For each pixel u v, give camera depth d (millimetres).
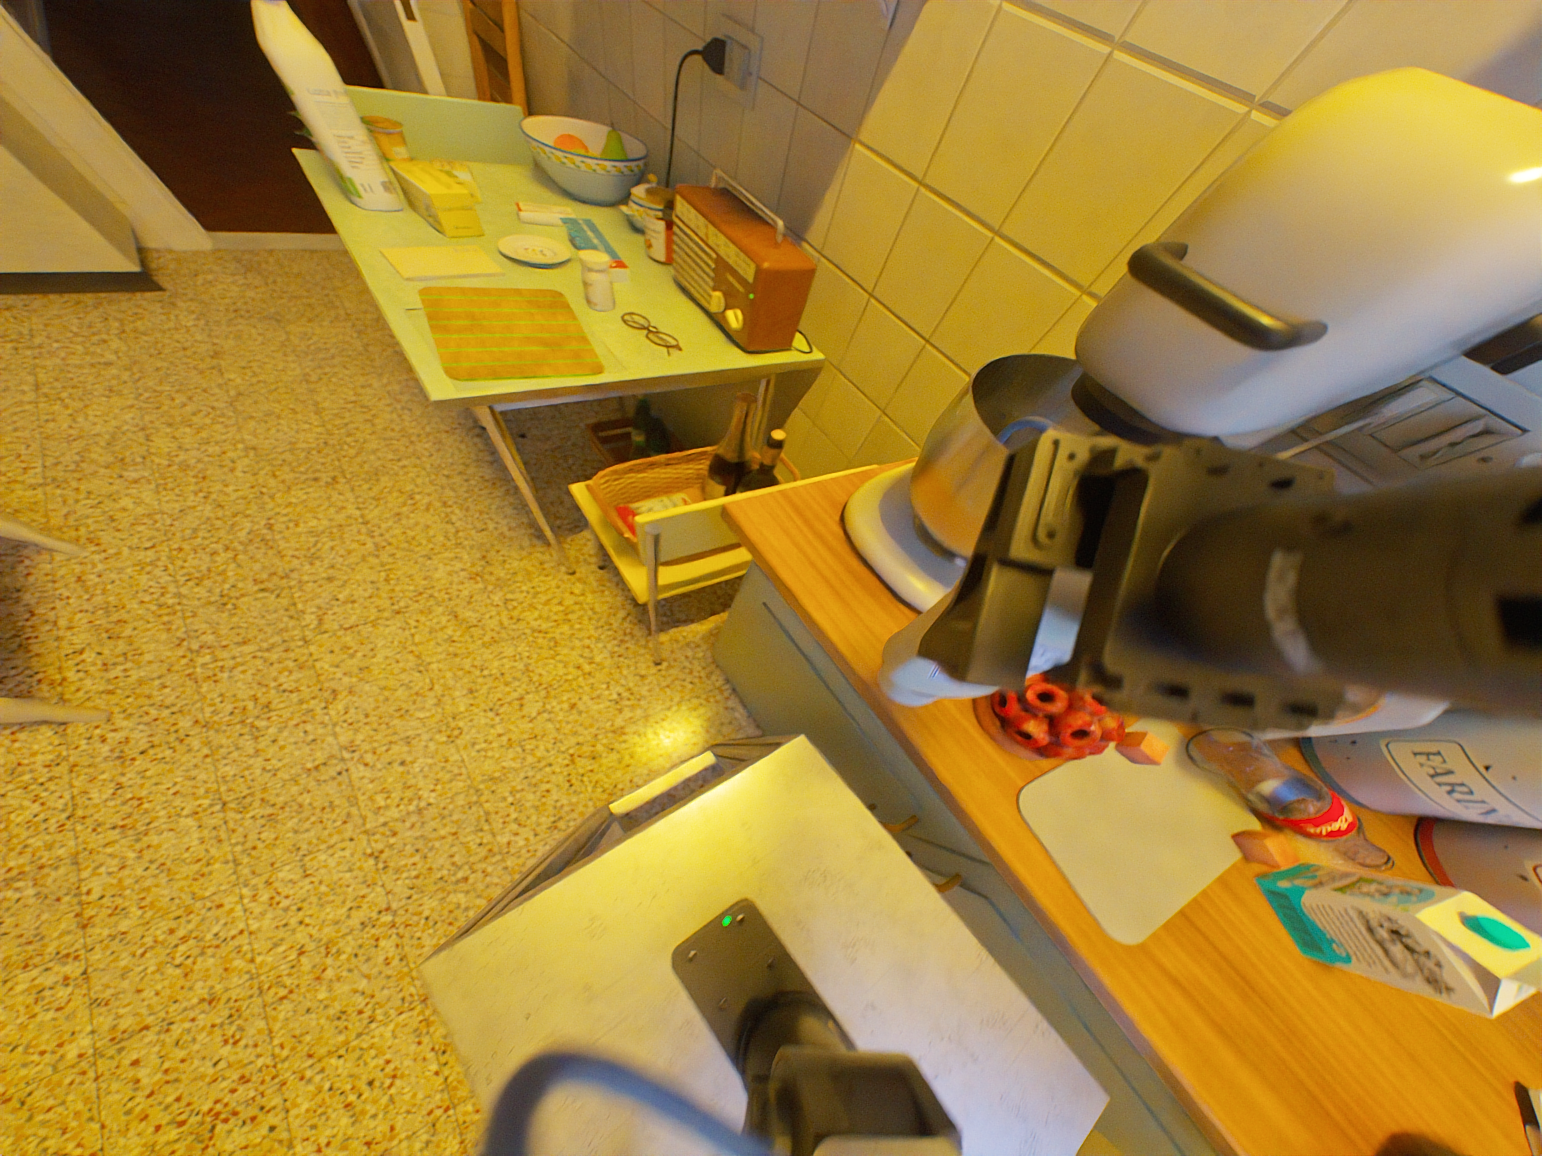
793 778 378
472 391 584
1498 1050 309
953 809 337
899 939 334
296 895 818
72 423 1196
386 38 1171
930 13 451
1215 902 322
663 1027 284
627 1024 281
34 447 1142
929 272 580
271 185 1933
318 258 1748
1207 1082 265
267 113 2239
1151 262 163
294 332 1524
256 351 1448
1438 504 71
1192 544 105
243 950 770
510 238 766
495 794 961
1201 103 343
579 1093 262
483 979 278
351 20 2037
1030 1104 301
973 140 473
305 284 1657
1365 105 137
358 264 670
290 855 845
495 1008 273
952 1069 302
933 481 308
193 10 2685
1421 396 309
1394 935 272
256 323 1510
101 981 721
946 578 386
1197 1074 266
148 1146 652
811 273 650
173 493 1154
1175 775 367
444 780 955
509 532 1296
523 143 1072
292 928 796
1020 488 127
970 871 479
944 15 443
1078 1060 319
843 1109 190
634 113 925
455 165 810
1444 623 66
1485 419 302
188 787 865
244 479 1214
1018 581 131
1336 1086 278
